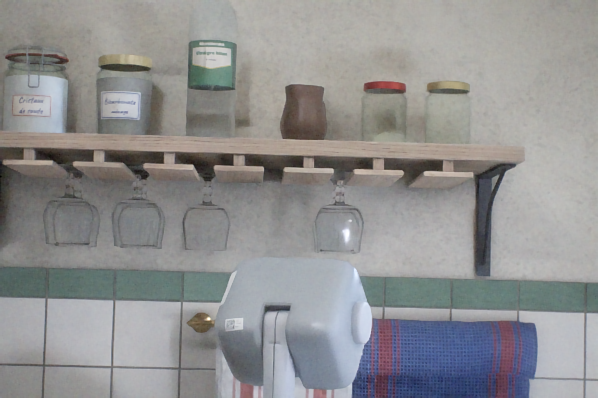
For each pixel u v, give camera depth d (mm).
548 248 2399
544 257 2398
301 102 2262
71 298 2370
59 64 2264
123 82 2255
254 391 2272
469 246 2397
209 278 2375
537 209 2403
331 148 2139
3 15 2404
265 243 2390
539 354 2379
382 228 2395
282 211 2394
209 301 2374
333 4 2418
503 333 2293
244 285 1594
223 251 2387
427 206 2400
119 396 2359
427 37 2418
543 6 2426
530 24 2423
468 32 2420
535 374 2376
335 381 1572
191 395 2361
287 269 1596
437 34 2419
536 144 2410
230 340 1566
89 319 2366
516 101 2414
